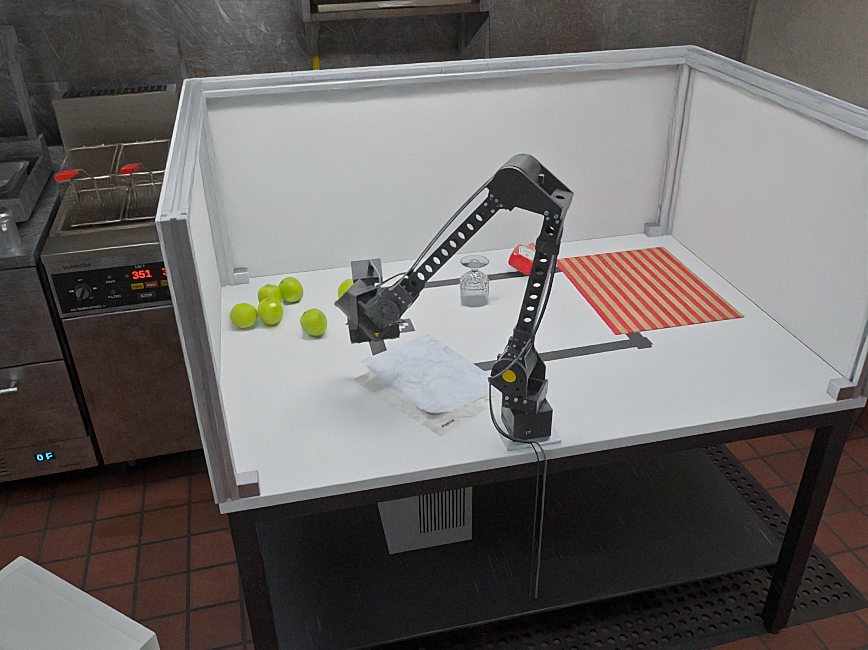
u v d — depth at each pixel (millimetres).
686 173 2369
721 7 3263
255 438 1647
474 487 2332
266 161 2139
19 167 2640
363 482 1534
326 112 2109
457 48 3072
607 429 1653
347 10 2500
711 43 3331
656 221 2509
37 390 2417
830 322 1828
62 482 2733
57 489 2704
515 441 1608
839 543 2429
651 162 2406
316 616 1939
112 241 2274
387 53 3014
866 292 1703
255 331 2030
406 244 2358
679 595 2257
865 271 1698
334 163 2184
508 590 1998
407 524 2069
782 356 1885
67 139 2688
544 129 2274
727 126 2130
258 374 1856
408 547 2112
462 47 3028
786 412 1704
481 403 1740
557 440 1611
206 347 1311
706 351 1910
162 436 2608
